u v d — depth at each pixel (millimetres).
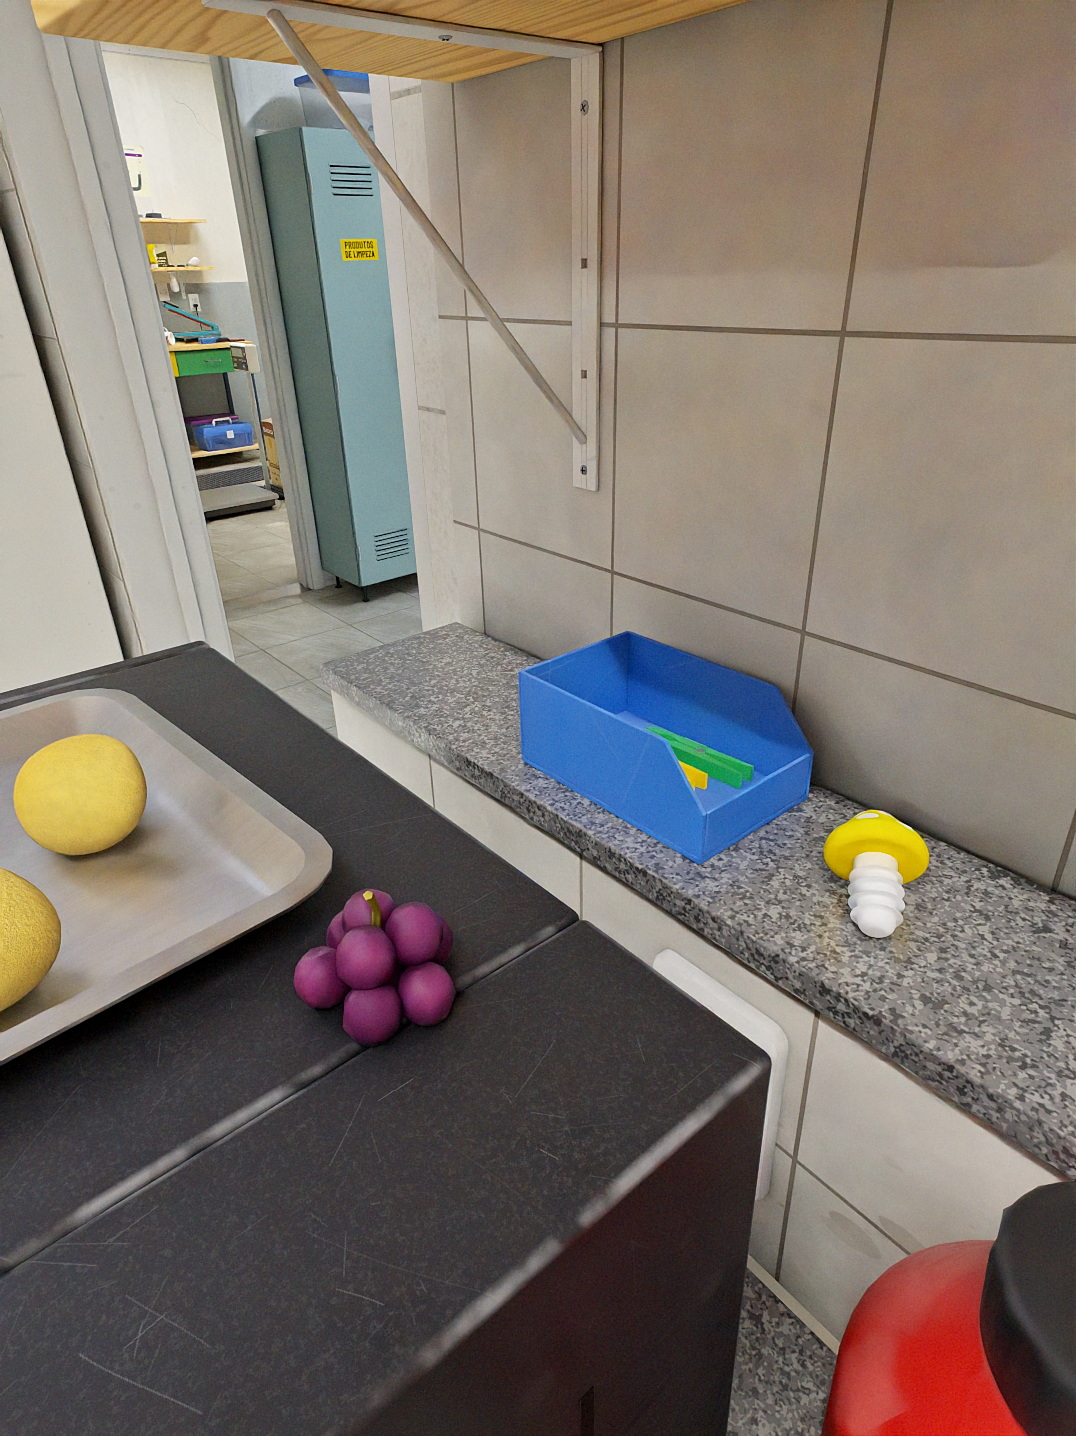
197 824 374
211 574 1697
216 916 323
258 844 348
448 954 294
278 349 3753
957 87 352
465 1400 210
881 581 440
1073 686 387
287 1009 284
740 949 397
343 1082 259
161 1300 208
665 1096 251
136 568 1606
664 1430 309
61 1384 194
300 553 4195
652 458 530
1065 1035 337
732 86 421
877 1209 392
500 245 573
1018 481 378
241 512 5620
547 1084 256
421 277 657
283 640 3685
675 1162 242
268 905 303
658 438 522
